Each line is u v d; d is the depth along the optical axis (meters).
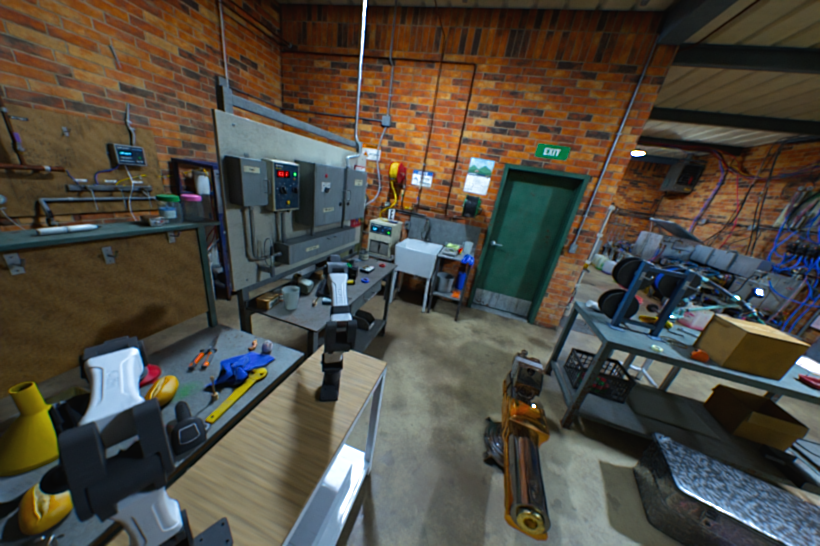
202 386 0.958
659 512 1.429
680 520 1.379
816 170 4.127
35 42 1.682
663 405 2.153
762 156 5.123
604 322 1.982
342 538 1.199
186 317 1.145
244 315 1.424
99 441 0.341
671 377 2.333
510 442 1.457
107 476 0.336
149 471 0.359
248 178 1.131
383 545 1.199
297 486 0.684
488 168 3.139
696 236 6.178
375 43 3.065
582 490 1.580
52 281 0.746
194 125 2.663
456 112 3.051
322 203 1.594
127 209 2.306
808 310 3.884
